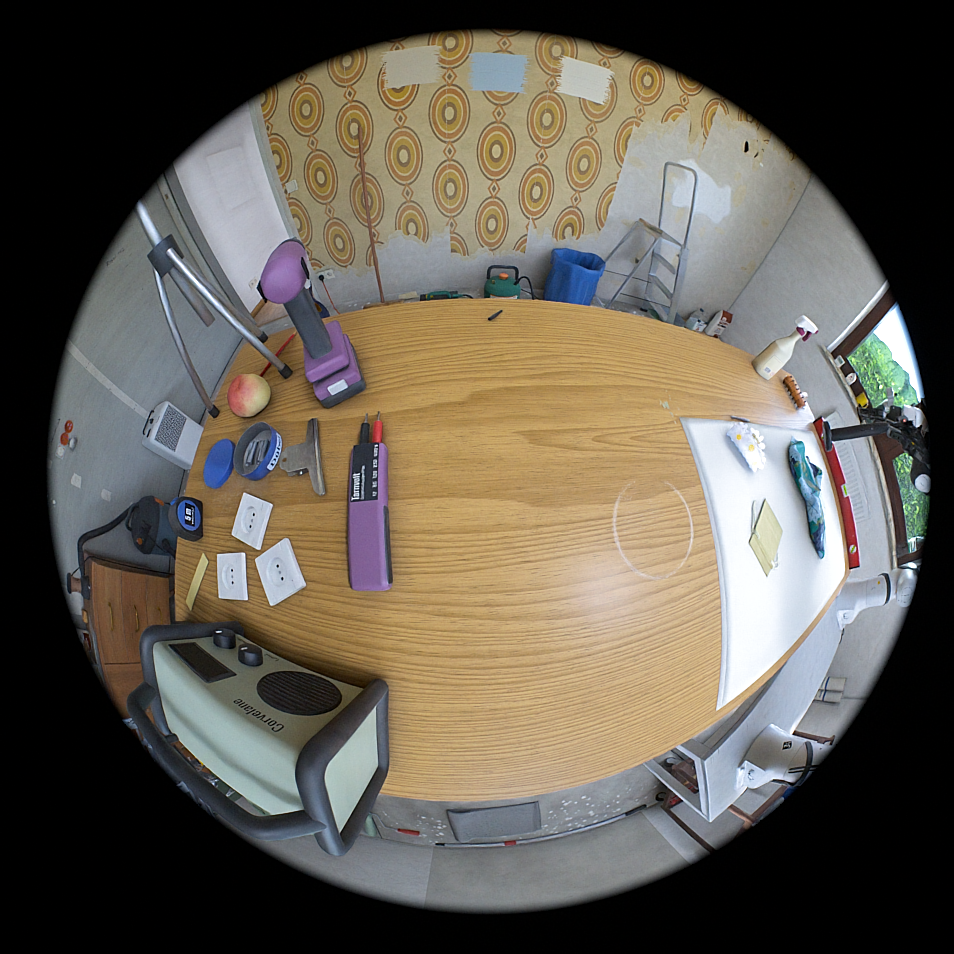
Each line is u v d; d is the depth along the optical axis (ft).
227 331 4.265
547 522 0.995
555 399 1.213
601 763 0.583
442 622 0.840
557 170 2.636
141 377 1.779
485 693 0.740
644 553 0.956
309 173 1.895
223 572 0.782
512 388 1.223
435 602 0.866
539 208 3.530
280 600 0.787
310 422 1.080
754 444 1.036
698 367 1.438
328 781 0.237
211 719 0.188
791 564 0.902
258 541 0.858
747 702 0.756
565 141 1.975
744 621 0.803
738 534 0.986
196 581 0.740
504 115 1.532
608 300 5.733
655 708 0.682
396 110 1.188
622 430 1.171
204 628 0.484
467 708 0.712
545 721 0.692
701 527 1.002
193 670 0.267
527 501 1.023
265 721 0.281
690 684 0.711
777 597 0.830
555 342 1.372
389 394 1.186
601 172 2.506
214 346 3.918
